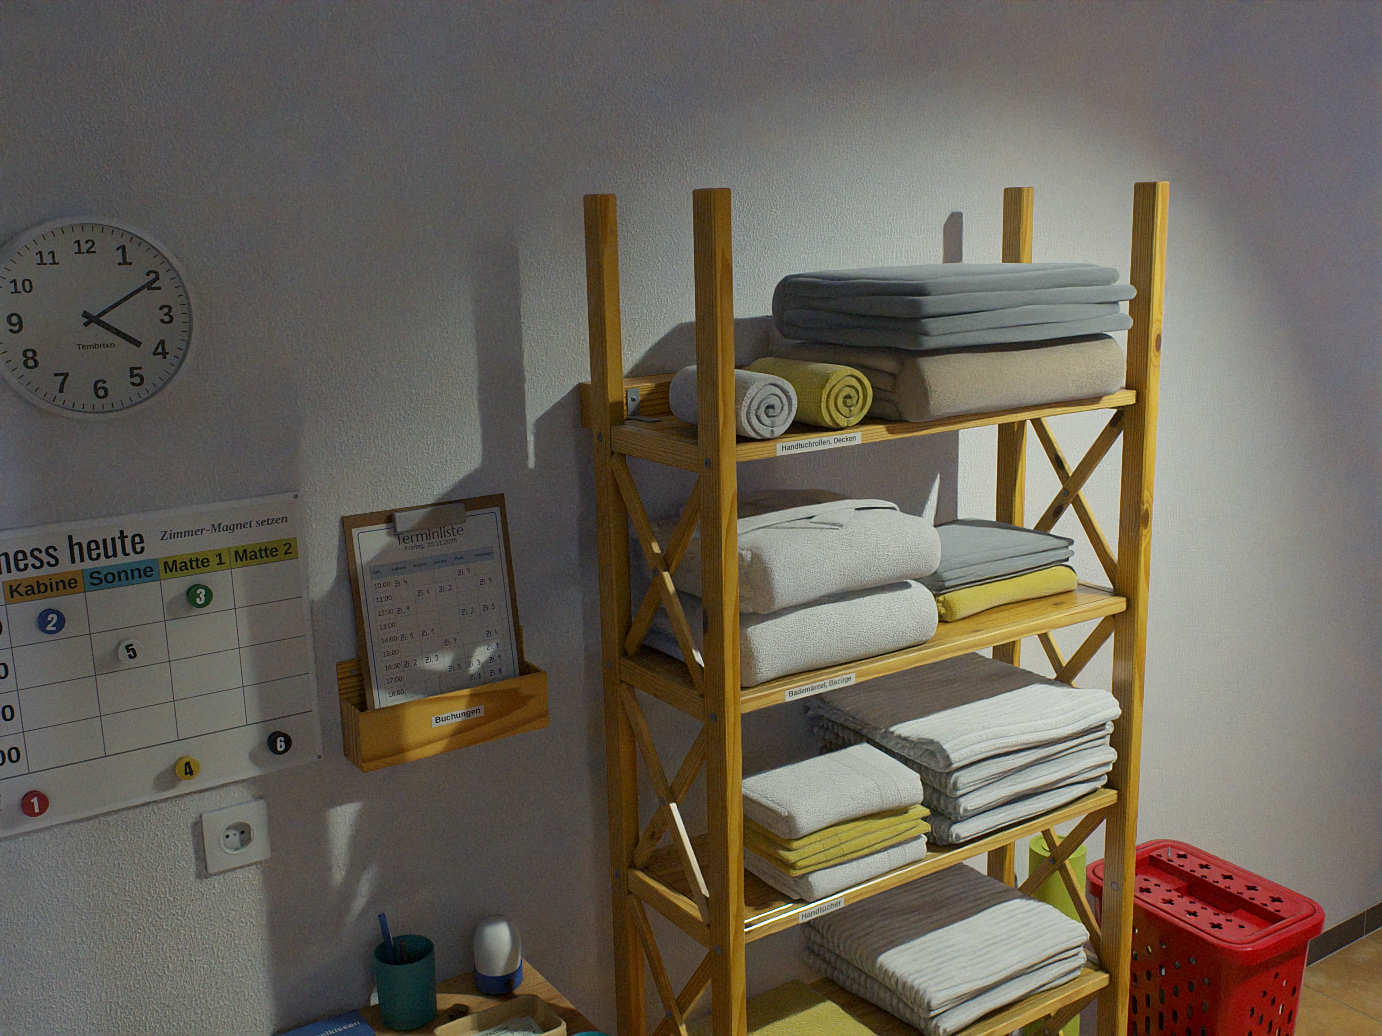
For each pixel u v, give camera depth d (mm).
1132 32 2417
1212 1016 2391
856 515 1856
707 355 1586
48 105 1492
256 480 1688
